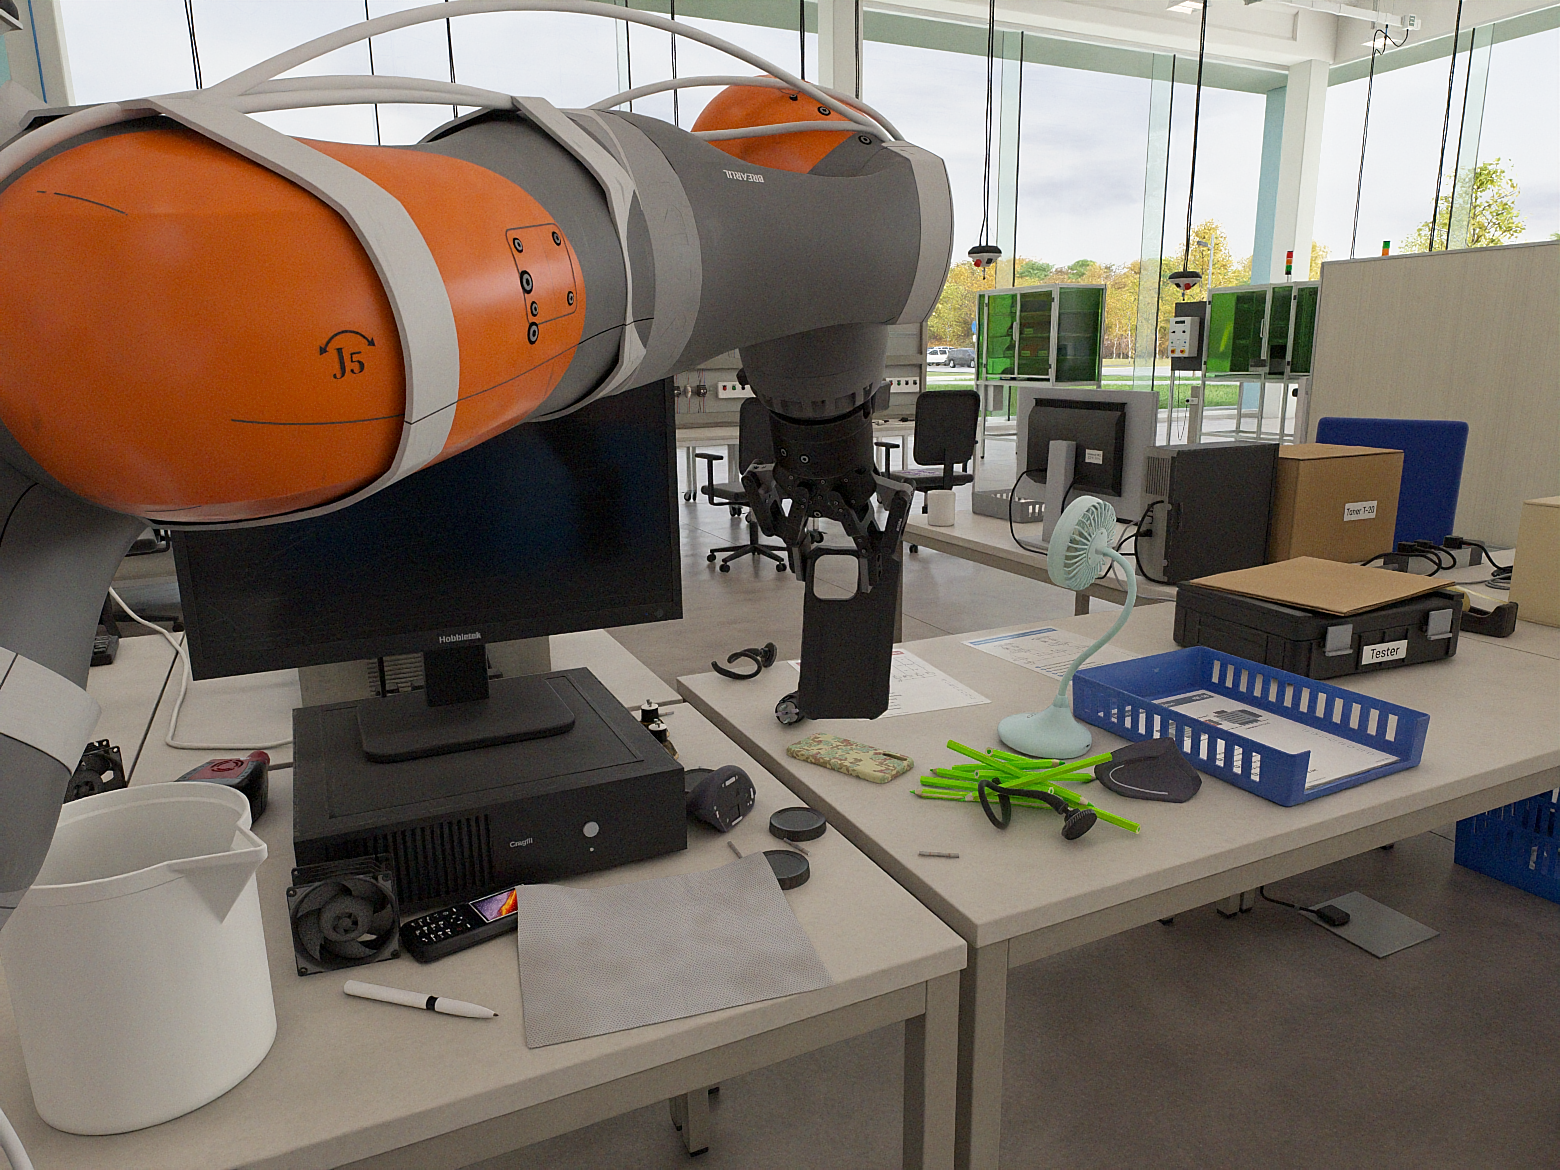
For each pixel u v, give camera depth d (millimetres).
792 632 4653
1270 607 1544
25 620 328
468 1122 704
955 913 933
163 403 282
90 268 271
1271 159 19578
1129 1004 1980
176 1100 678
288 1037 762
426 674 1150
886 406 822
